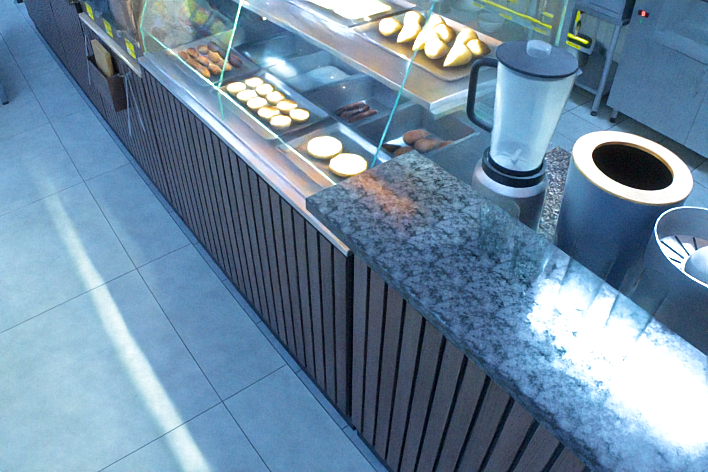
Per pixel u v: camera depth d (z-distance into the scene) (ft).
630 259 3.503
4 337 7.256
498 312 2.852
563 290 2.959
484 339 2.725
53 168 10.255
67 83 12.952
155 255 8.479
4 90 12.833
